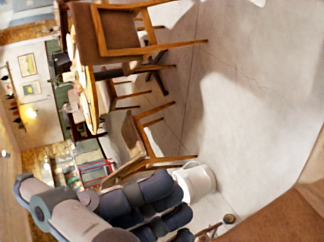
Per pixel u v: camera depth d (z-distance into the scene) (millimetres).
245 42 1325
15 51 5521
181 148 2404
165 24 2100
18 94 6216
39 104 6715
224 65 1547
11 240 4027
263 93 1302
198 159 2148
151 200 122
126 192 120
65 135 7762
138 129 2108
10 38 5270
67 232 83
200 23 1653
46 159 6865
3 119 6294
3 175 5001
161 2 1592
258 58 1269
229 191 1815
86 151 6831
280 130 1246
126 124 2201
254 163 1496
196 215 2444
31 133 7115
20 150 7250
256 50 1266
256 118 1399
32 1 7506
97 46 1388
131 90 3382
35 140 7326
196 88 1915
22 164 6884
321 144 559
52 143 7701
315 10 875
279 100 1208
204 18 1597
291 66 1085
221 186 1904
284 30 1061
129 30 1548
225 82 1582
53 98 6831
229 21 1391
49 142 7628
